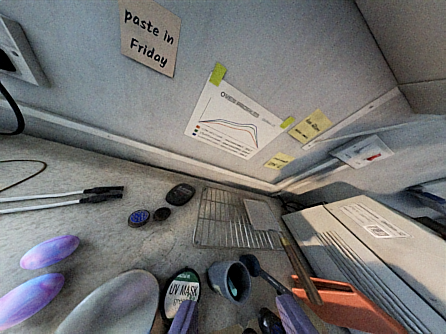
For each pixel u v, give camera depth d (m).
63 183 0.183
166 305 0.117
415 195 0.460
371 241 0.201
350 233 0.226
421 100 0.180
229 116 0.212
